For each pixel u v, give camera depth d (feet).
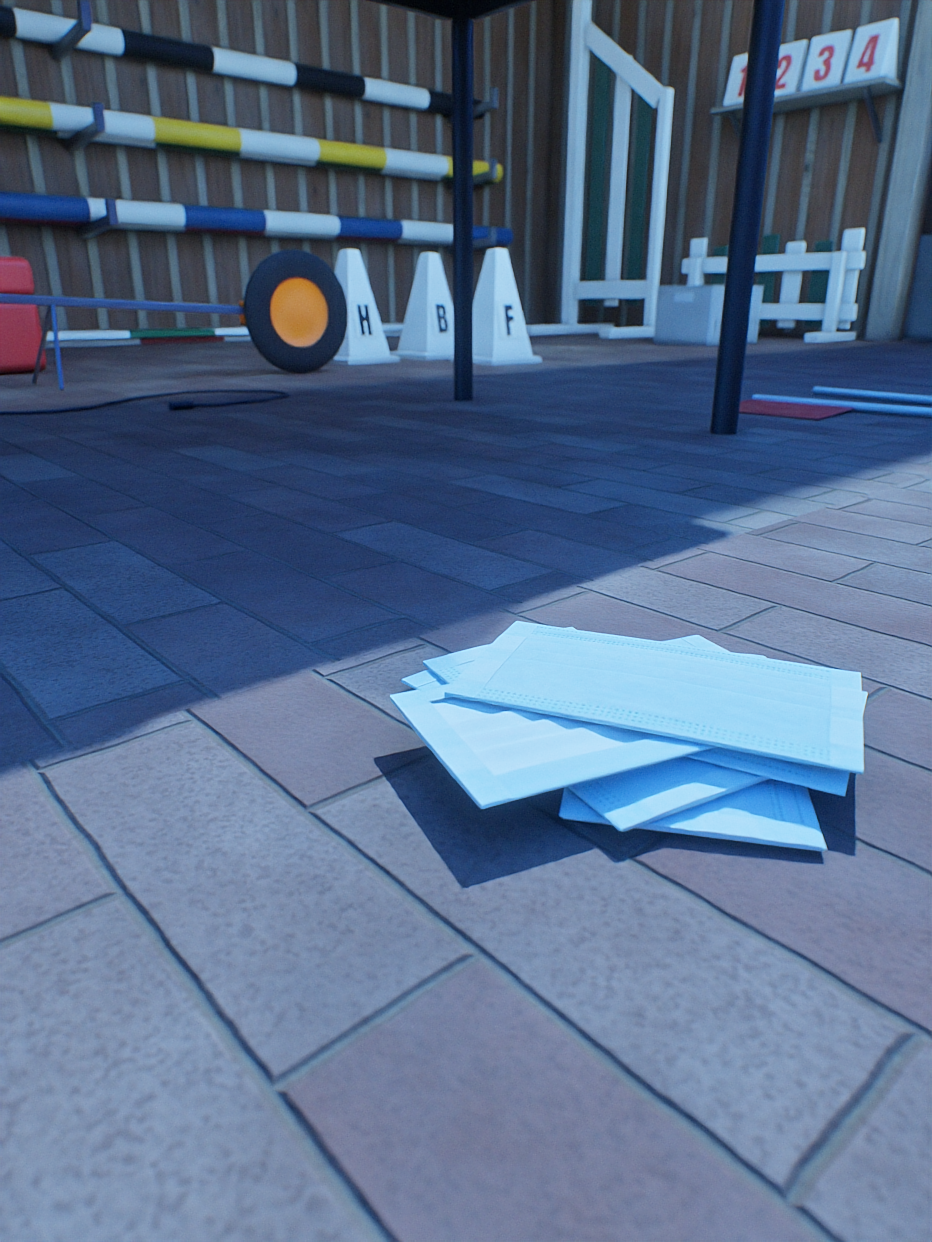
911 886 0.956
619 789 1.083
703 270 14.827
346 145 14.298
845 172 13.649
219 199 13.739
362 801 1.119
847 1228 0.604
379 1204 0.620
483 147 16.878
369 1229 0.603
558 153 17.849
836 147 13.684
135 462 3.457
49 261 12.348
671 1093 0.707
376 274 16.040
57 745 1.260
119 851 1.018
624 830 1.010
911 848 1.022
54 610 1.808
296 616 1.773
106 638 1.658
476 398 5.690
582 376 7.315
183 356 9.959
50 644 1.630
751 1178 0.638
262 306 7.192
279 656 1.574
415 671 1.510
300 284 7.393
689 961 0.848
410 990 0.812
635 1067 0.731
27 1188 0.632
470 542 2.312
